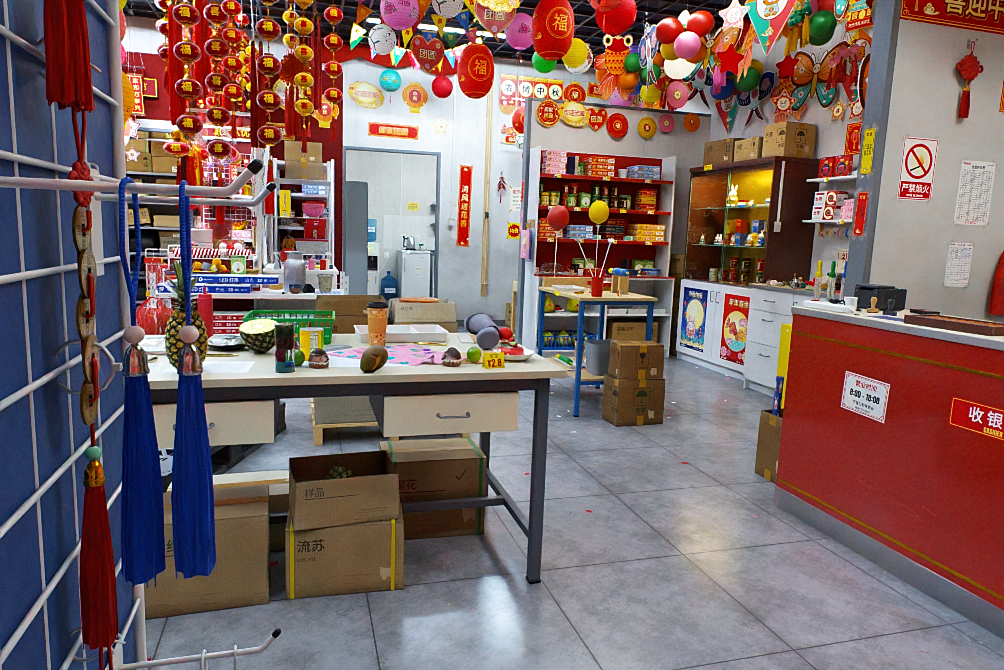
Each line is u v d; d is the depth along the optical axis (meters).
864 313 2.721
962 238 3.171
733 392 5.274
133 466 0.267
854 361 2.608
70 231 0.356
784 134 5.314
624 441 3.913
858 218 3.061
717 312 5.984
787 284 5.145
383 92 7.748
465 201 8.199
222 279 4.734
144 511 0.269
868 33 4.946
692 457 3.670
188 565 0.279
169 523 1.984
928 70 2.975
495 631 2.007
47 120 0.325
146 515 0.270
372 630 1.991
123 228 0.252
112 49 0.429
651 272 6.597
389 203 11.188
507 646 1.937
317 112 7.581
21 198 0.294
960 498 2.191
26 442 0.298
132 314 0.263
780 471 3.016
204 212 6.604
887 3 2.908
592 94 8.420
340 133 7.683
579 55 6.022
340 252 7.881
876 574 2.438
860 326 2.579
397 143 7.876
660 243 6.625
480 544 2.562
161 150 8.963
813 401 2.819
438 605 2.136
